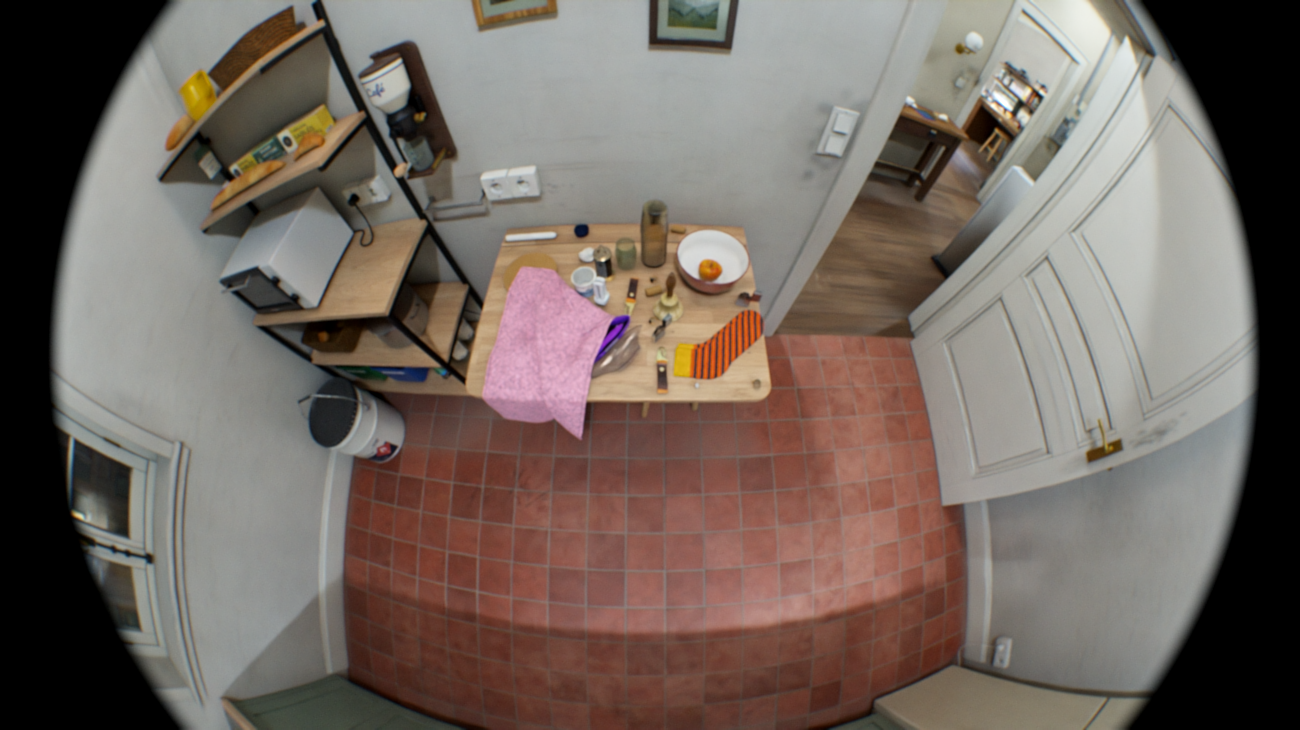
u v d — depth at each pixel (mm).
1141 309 364
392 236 940
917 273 2036
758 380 852
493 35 510
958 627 1063
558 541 1339
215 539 479
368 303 824
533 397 834
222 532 526
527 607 1203
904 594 1196
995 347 1126
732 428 1570
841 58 549
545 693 1024
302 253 710
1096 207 496
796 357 1733
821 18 469
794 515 1397
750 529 1377
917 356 1709
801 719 952
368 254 909
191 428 483
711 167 890
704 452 1522
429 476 1423
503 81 623
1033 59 1748
